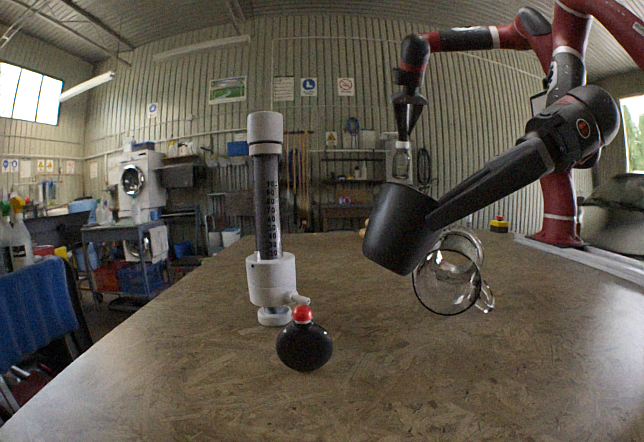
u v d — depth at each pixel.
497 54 3.415
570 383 0.168
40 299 0.402
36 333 0.362
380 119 3.641
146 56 3.243
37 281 0.397
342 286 0.527
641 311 0.223
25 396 0.334
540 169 0.183
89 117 3.372
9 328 0.273
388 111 3.616
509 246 0.810
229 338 0.331
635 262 0.390
